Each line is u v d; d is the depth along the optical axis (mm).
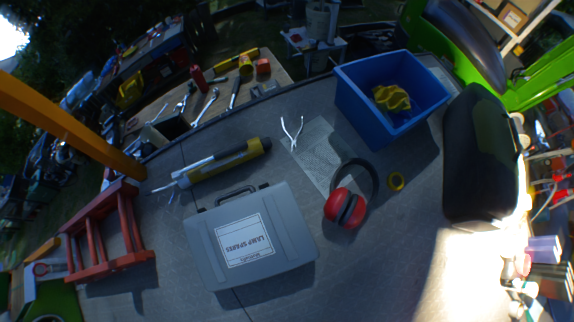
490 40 643
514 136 278
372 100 614
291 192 438
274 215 416
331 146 600
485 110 355
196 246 387
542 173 1527
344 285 452
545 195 1296
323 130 620
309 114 642
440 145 606
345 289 447
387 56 553
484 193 318
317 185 556
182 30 1355
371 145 569
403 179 541
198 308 410
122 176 547
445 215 511
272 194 436
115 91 1817
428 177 561
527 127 1962
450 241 475
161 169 573
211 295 432
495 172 292
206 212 418
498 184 278
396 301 419
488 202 301
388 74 667
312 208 533
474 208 356
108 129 720
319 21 1386
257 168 575
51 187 1215
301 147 598
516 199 254
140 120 873
